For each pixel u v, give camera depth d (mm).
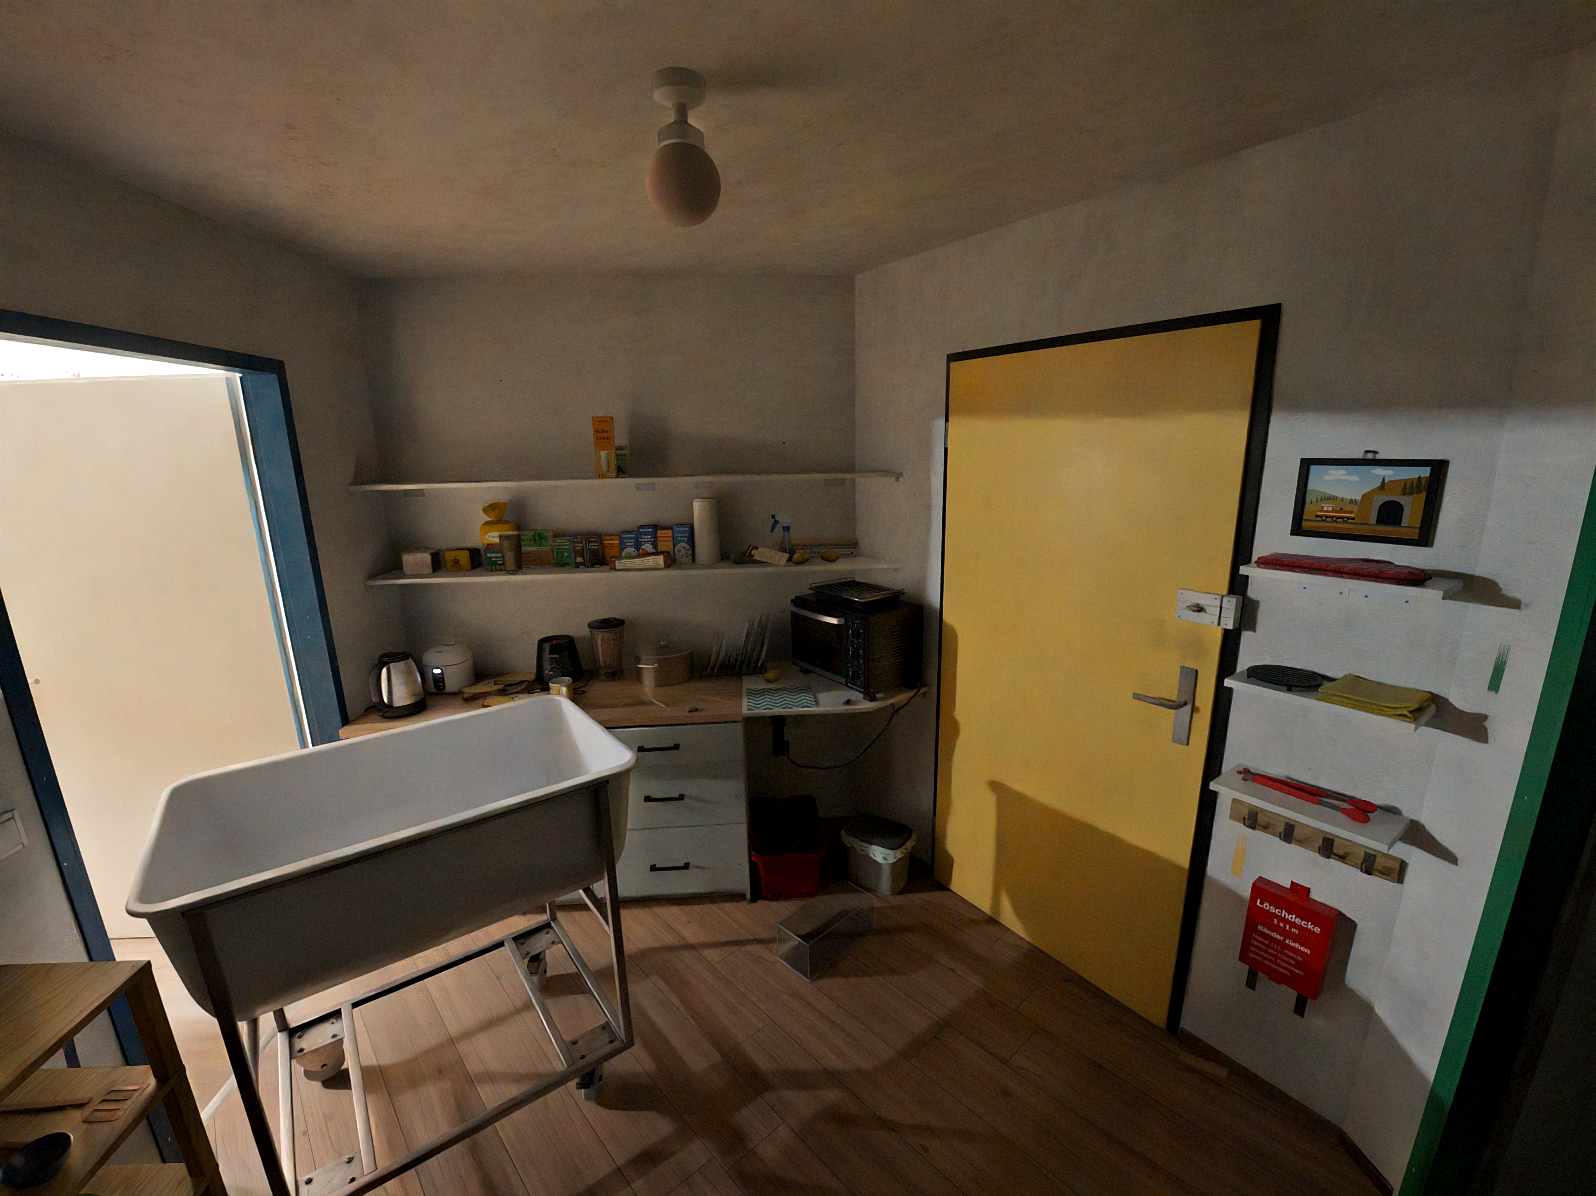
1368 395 1402
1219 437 1634
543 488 2716
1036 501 2089
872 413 2665
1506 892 1253
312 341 2236
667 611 2877
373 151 1446
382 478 2655
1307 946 1614
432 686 2613
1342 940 1592
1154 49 1122
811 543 2820
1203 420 1658
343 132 1353
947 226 2057
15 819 1248
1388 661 1444
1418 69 1165
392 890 1407
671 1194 1578
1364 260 1370
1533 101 1135
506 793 2099
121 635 2177
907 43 1106
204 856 1632
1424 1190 1419
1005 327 2109
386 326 2528
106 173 1478
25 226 1301
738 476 2528
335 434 2355
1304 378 1492
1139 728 1922
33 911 1278
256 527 2145
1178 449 1718
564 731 2138
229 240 1864
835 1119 1758
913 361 2447
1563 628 1149
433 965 2096
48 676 2187
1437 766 1395
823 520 2840
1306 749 1601
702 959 2338
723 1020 2081
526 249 2198
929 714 2662
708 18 1030
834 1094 1829
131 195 1547
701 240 2155
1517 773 1238
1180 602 1749
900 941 2408
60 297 1375
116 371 3509
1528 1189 1430
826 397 2724
